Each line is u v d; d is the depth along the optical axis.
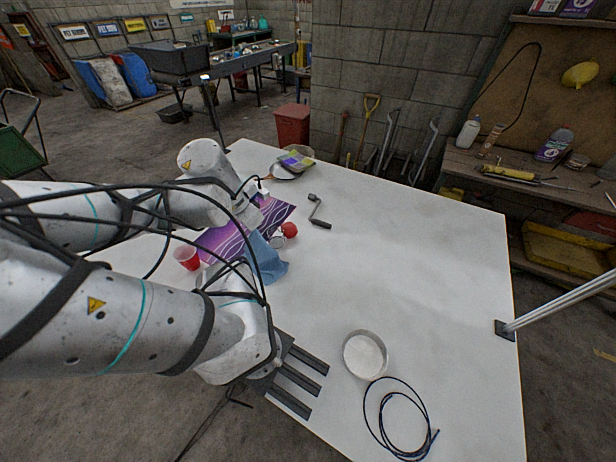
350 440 0.601
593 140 1.417
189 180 0.456
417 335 0.786
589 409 1.233
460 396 0.667
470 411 0.643
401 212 1.218
